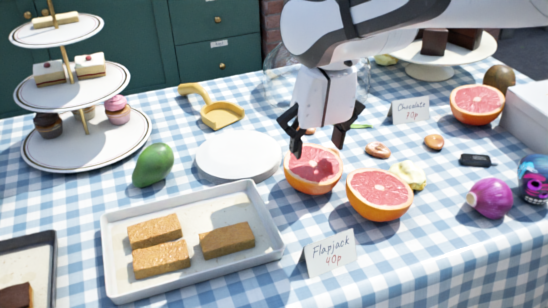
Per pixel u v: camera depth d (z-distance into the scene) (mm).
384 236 810
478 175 933
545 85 1028
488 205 811
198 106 1195
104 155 1002
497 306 846
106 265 747
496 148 1003
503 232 808
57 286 749
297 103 794
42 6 2197
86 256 799
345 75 752
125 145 1030
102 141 1046
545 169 815
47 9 2210
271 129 1096
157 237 797
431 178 931
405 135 1055
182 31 2475
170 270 756
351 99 803
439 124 1086
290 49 602
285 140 1057
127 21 2366
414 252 779
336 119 817
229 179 923
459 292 798
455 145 1017
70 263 787
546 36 3325
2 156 1047
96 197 922
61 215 884
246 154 960
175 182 950
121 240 819
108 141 1045
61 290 743
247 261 745
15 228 860
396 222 836
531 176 822
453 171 946
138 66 2500
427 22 454
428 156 989
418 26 469
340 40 535
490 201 810
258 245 797
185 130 1106
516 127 1023
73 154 1010
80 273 769
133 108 1159
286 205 882
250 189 907
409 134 1057
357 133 1069
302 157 901
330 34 541
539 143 968
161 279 747
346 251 758
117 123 1093
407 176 891
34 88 991
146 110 1187
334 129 875
